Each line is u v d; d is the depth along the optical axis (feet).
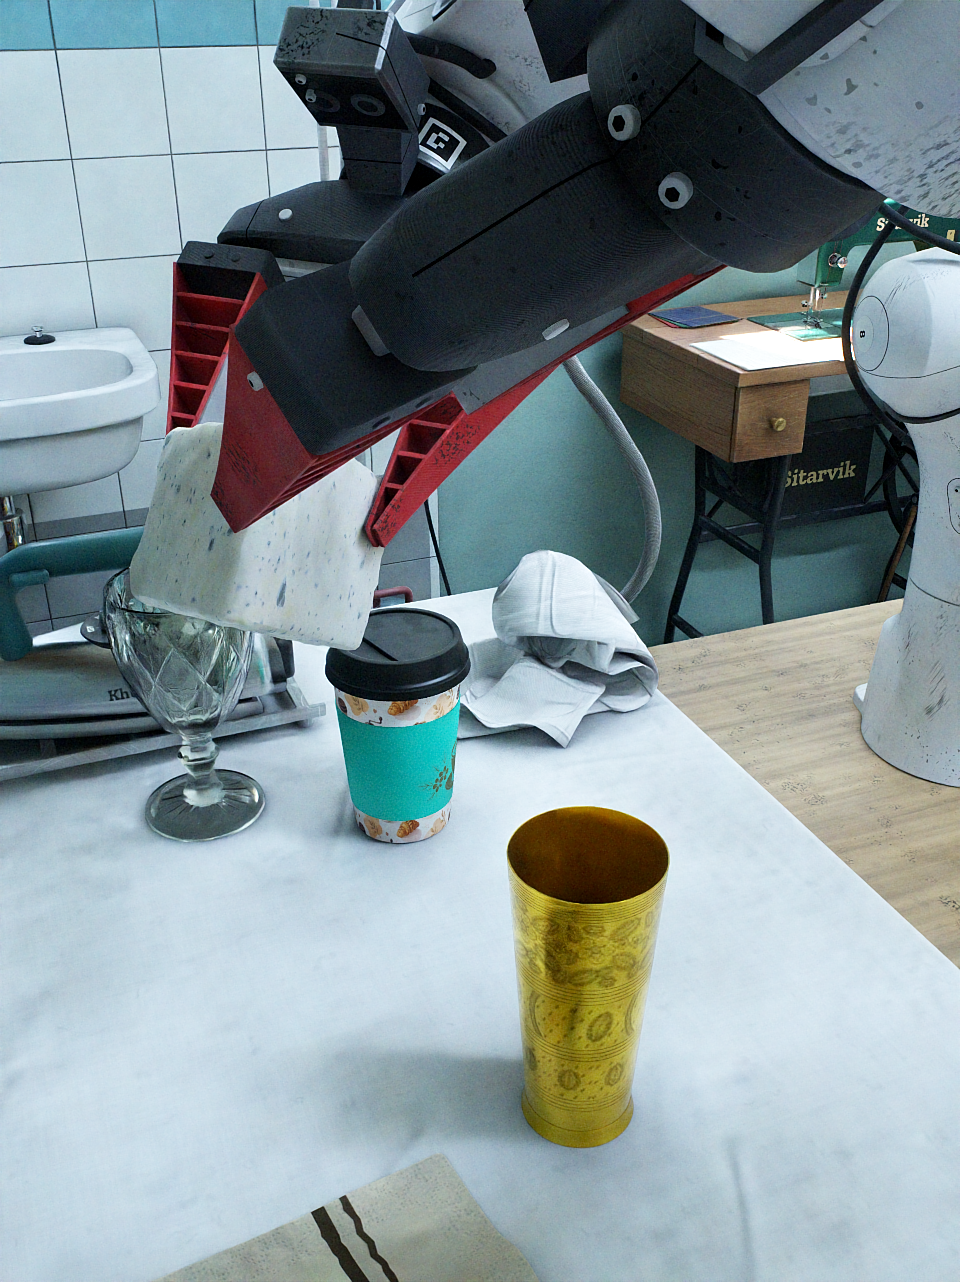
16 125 6.149
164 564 1.407
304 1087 2.034
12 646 2.847
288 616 1.336
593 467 8.279
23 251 6.405
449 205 0.739
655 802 2.743
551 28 0.825
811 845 2.602
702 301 8.045
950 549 2.925
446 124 1.645
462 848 2.600
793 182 0.724
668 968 2.277
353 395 0.777
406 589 7.163
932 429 2.764
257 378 0.791
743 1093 2.018
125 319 6.737
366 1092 2.024
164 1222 1.812
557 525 8.370
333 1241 1.778
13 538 6.191
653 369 7.456
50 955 2.317
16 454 5.624
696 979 2.251
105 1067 2.074
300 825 2.675
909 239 7.357
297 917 2.408
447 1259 1.743
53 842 2.626
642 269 0.801
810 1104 1.997
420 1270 1.726
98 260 6.563
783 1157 1.907
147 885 2.498
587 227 0.749
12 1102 2.010
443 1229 1.795
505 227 0.742
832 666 3.662
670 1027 2.147
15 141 6.177
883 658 3.275
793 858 2.563
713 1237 1.785
